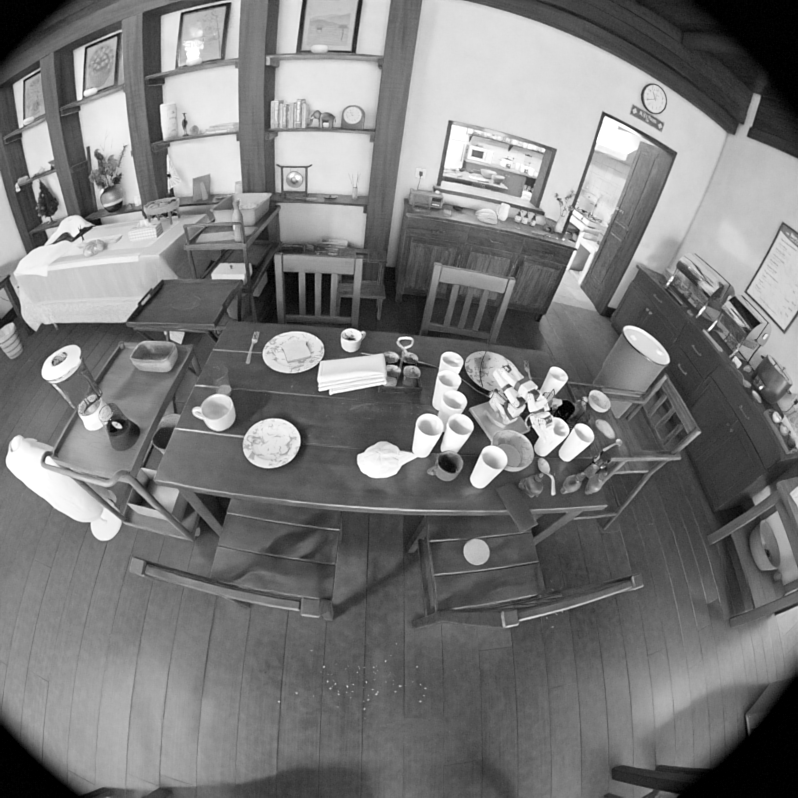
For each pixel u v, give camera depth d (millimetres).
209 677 999
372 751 875
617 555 1538
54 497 965
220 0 1201
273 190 2497
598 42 1304
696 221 2289
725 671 896
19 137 1505
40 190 1951
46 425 1658
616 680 1043
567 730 900
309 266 1509
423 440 959
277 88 1884
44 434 1609
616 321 3131
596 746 808
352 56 1578
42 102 1341
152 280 1977
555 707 993
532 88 1802
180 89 1752
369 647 1204
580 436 1050
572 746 834
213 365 1212
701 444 1926
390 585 1409
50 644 834
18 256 2242
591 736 853
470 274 1551
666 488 1868
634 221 2681
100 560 1222
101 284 1951
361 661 1157
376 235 2635
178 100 1823
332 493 929
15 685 583
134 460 905
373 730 944
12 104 1195
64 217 2378
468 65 1734
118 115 1779
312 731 915
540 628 1278
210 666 1035
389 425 1114
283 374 1218
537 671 1130
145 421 1034
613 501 1788
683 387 2174
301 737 889
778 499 1052
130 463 917
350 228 2852
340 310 2795
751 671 818
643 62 1305
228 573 972
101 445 937
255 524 1108
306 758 823
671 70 1257
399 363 1308
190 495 997
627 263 2870
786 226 1207
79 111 1615
